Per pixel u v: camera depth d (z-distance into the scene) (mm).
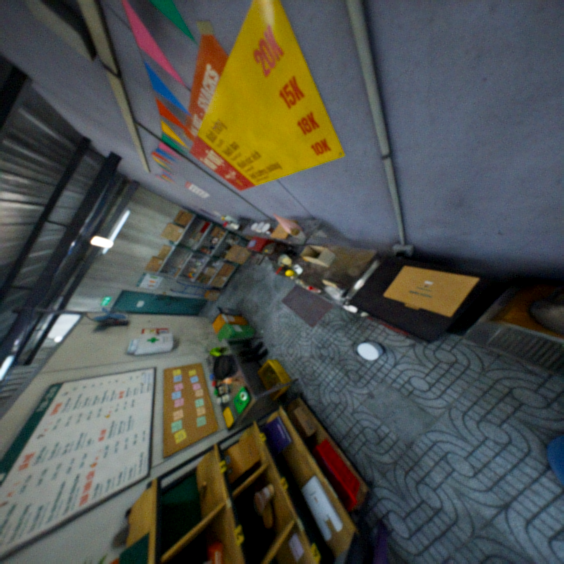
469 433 1052
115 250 3030
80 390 1252
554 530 790
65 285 2890
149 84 485
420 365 1330
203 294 4616
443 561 936
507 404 1008
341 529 982
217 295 4380
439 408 1174
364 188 544
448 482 1029
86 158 1453
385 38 227
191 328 2643
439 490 1038
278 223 1246
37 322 2572
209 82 399
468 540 914
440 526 986
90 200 1447
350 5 206
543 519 815
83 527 761
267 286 3173
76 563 683
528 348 634
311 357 1974
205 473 1017
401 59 240
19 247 1366
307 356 2014
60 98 811
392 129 335
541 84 212
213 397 1646
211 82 397
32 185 1138
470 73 227
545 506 824
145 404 1338
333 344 1865
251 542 895
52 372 1298
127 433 1126
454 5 185
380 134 343
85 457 954
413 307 589
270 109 401
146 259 3388
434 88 255
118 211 2466
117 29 366
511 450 940
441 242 672
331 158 475
